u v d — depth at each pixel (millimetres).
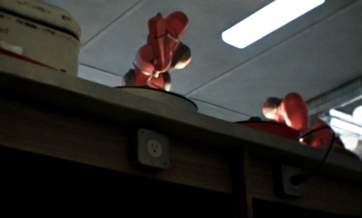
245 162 1566
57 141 1291
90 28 4632
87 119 1360
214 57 5117
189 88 5629
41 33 1476
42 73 1232
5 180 1751
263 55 5098
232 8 4458
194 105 1869
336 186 1853
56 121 1307
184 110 1447
